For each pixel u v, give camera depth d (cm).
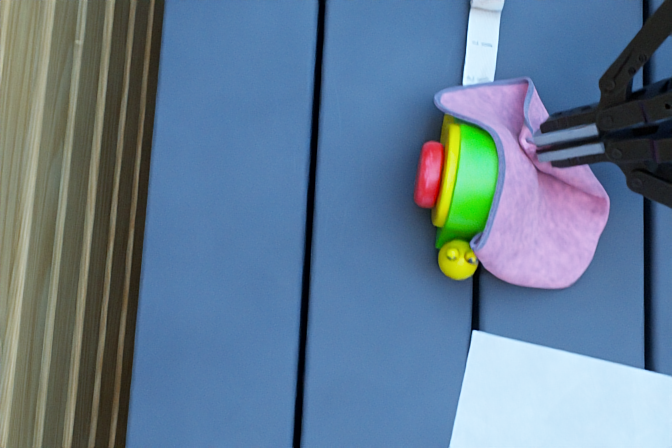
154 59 74.5
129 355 70.9
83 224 56.8
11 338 46.0
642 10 44.2
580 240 41.0
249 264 42.1
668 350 41.2
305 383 41.3
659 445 40.4
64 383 54.6
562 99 43.3
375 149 42.9
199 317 41.7
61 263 52.8
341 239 42.2
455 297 41.7
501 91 42.8
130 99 67.1
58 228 52.7
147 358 41.4
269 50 43.8
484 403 40.9
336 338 41.5
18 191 45.4
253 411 41.0
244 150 43.0
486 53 43.5
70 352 55.4
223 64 43.7
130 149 67.9
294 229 42.3
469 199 36.4
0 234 43.3
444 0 44.2
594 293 41.7
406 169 42.8
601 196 40.3
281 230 42.3
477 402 40.9
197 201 42.6
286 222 42.4
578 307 41.6
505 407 40.8
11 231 44.7
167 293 41.9
